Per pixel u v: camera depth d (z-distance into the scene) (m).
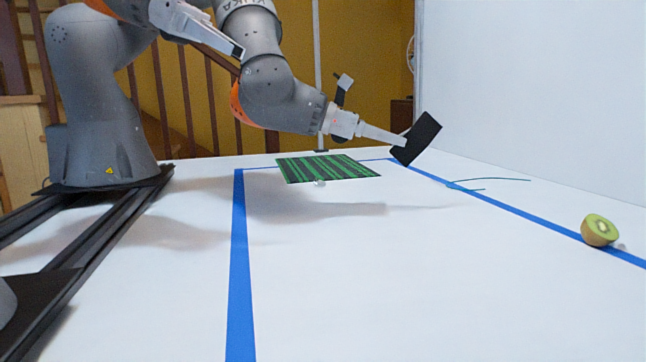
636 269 0.555
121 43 0.999
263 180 1.203
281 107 0.778
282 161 1.498
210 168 1.430
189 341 0.428
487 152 1.341
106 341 0.433
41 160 1.947
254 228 0.778
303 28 3.039
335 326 0.446
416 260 0.608
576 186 0.989
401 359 0.388
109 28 0.962
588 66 0.927
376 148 1.771
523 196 0.934
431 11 1.640
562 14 0.988
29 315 0.403
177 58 2.860
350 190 1.047
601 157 0.913
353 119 0.801
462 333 0.425
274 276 0.572
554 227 0.726
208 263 0.624
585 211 0.810
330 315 0.468
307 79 3.131
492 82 1.284
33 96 1.864
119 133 1.008
